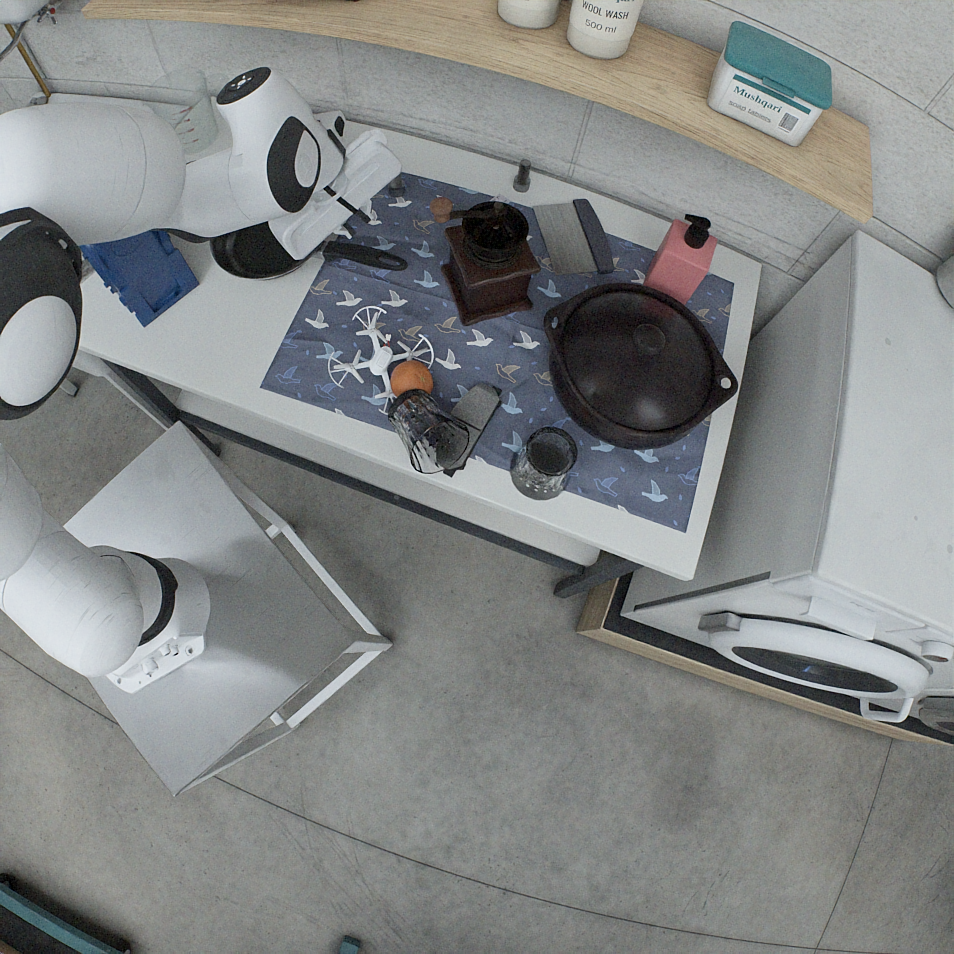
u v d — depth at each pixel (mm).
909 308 755
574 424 917
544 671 1701
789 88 537
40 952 1218
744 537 904
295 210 604
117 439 1788
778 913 1537
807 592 721
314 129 624
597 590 1661
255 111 537
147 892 1455
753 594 841
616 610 1474
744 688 1648
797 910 1540
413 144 1039
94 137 308
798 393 869
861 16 509
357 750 1617
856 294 752
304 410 899
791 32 582
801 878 1569
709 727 1683
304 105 591
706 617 1066
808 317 907
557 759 1642
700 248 860
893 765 1670
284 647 848
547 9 606
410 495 1433
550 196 1023
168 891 1463
